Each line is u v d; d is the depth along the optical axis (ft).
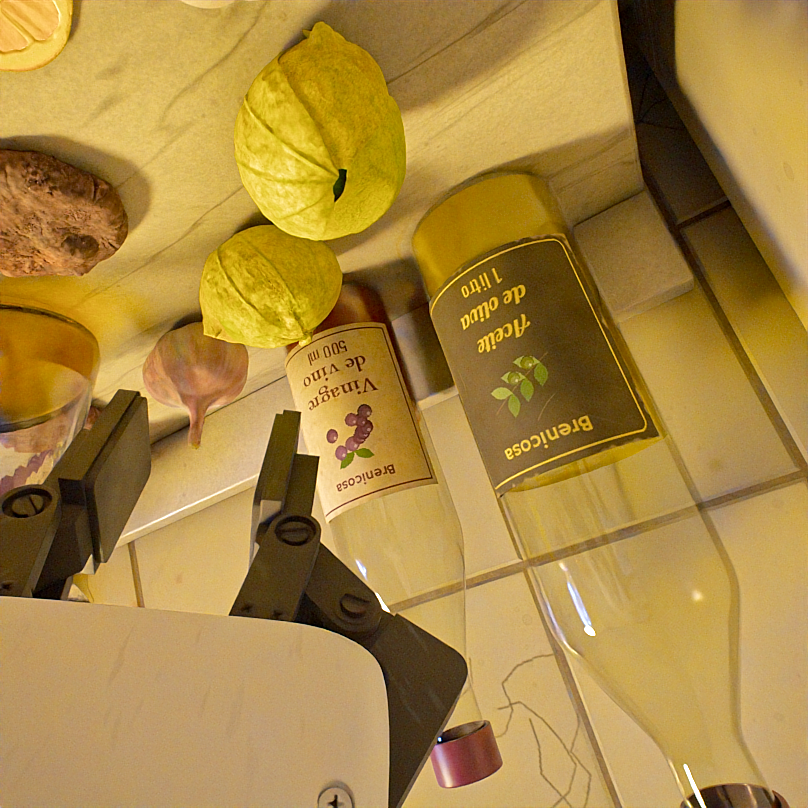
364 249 1.023
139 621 0.347
